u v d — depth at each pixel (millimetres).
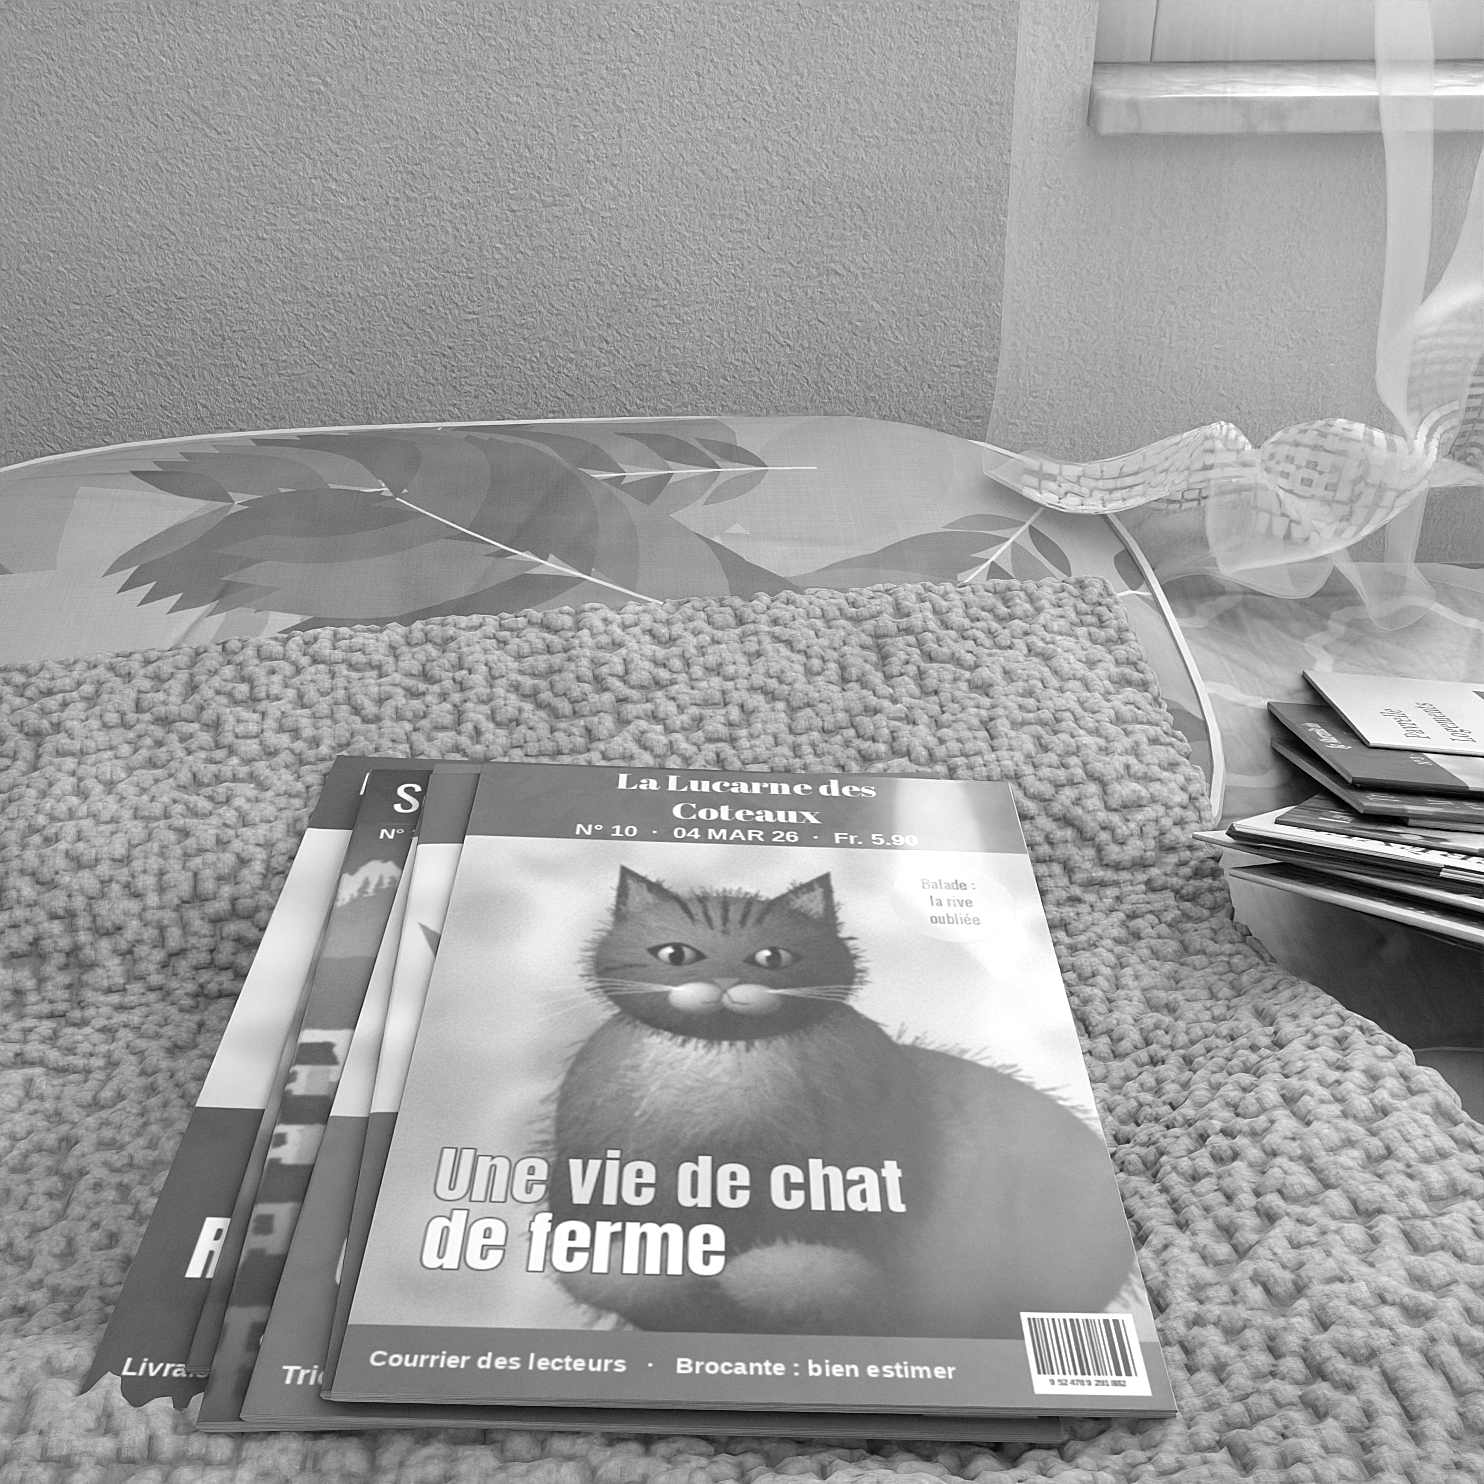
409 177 1029
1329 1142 462
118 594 794
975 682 705
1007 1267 425
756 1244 428
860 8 974
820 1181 448
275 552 820
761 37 983
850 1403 387
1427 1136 454
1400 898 573
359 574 806
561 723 680
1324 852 585
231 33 976
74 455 942
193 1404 399
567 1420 388
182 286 1068
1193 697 792
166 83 992
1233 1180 462
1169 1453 380
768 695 697
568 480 880
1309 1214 438
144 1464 386
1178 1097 527
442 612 784
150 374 1104
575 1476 383
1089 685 709
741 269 1068
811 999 513
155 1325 420
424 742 671
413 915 546
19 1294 498
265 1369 396
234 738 669
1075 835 652
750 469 892
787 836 590
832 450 912
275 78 992
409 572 809
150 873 611
